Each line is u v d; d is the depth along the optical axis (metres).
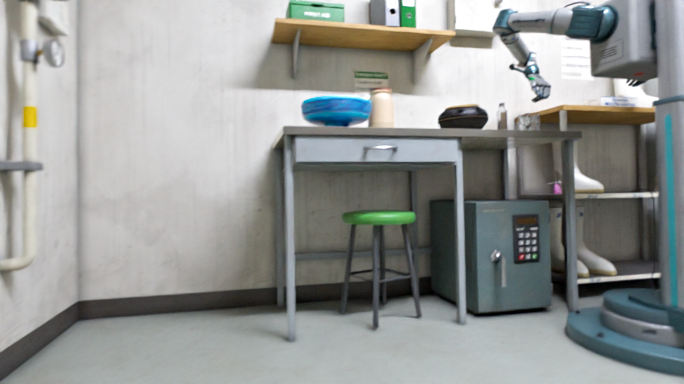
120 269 1.716
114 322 1.639
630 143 2.316
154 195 1.753
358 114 1.524
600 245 2.253
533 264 1.664
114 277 1.710
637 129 2.314
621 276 1.880
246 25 1.858
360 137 1.448
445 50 2.075
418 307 1.609
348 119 1.536
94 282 1.693
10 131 1.200
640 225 2.317
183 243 1.774
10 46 1.205
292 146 1.419
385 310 1.740
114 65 1.731
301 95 1.905
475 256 1.620
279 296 1.815
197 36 1.809
